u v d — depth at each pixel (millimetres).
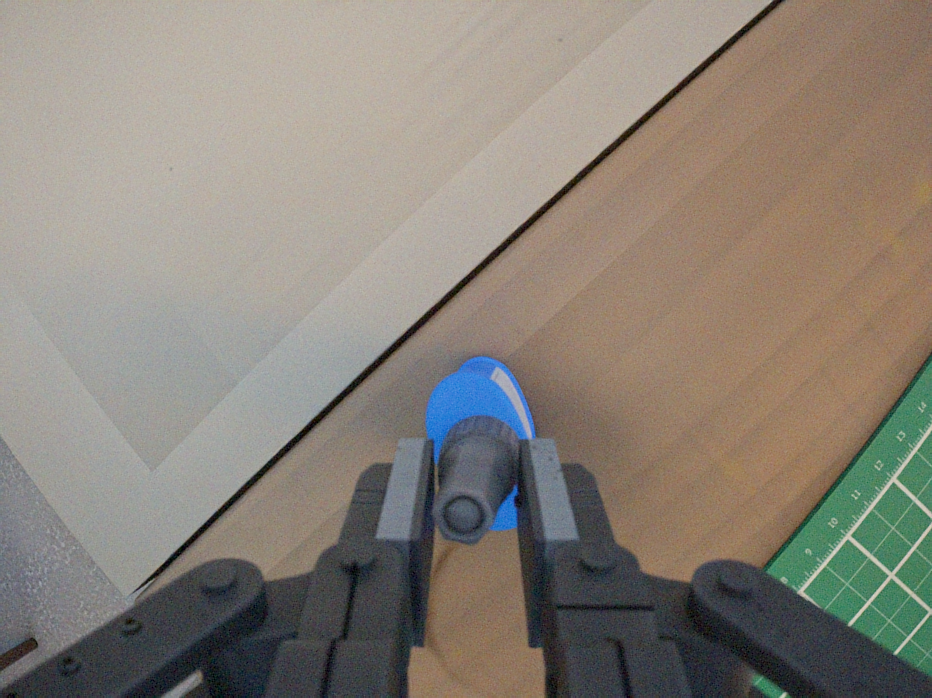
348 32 207
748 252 200
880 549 197
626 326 204
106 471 224
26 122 220
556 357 207
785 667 66
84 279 221
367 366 213
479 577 213
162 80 214
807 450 201
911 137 192
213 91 213
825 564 199
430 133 207
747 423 202
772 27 194
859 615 198
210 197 215
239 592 79
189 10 212
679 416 204
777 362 200
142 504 223
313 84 209
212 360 218
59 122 219
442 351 210
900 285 195
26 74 220
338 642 65
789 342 200
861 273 196
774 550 204
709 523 205
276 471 218
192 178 215
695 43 197
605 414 206
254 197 213
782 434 201
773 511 203
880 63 191
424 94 206
